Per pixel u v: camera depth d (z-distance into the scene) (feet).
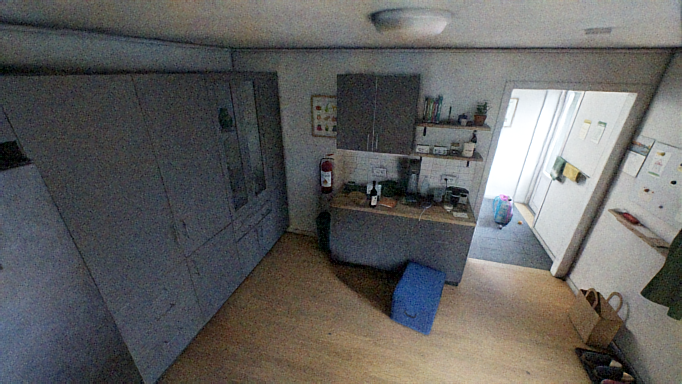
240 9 3.429
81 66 5.968
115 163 5.107
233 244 9.036
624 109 8.271
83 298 4.724
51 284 4.259
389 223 9.621
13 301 3.858
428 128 9.755
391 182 10.831
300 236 13.121
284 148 11.600
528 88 8.463
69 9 3.627
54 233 4.214
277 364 7.446
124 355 5.599
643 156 7.817
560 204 11.740
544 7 3.029
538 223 13.436
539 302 9.608
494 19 3.780
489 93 8.821
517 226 14.309
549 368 7.471
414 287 8.732
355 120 9.166
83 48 5.961
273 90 10.249
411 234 9.648
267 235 11.243
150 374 6.480
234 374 7.185
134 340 5.957
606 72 7.854
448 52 8.646
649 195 7.439
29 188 3.870
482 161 8.965
